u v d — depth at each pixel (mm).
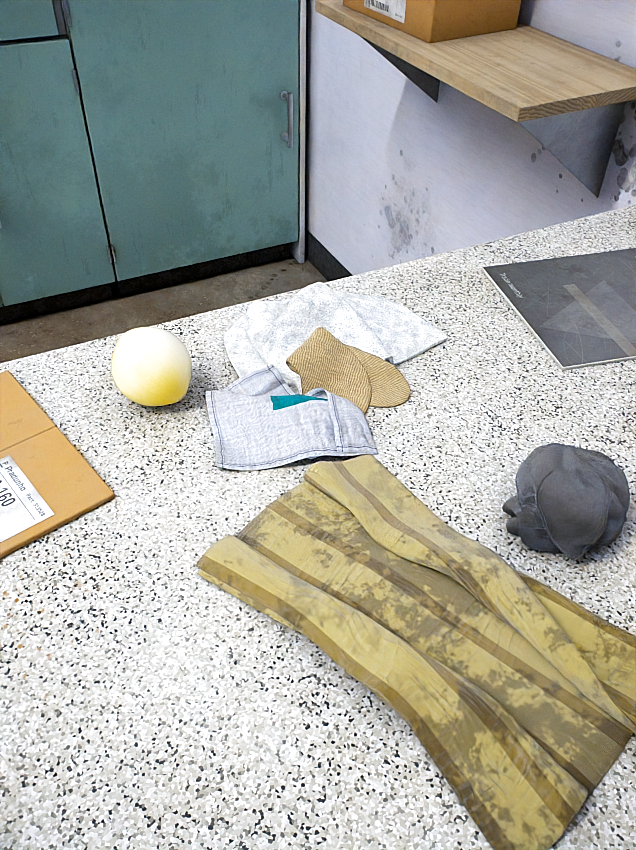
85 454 675
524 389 754
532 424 715
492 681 515
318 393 712
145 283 2221
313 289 767
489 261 944
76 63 1728
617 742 485
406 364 782
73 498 626
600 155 1160
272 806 453
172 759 473
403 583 575
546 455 613
